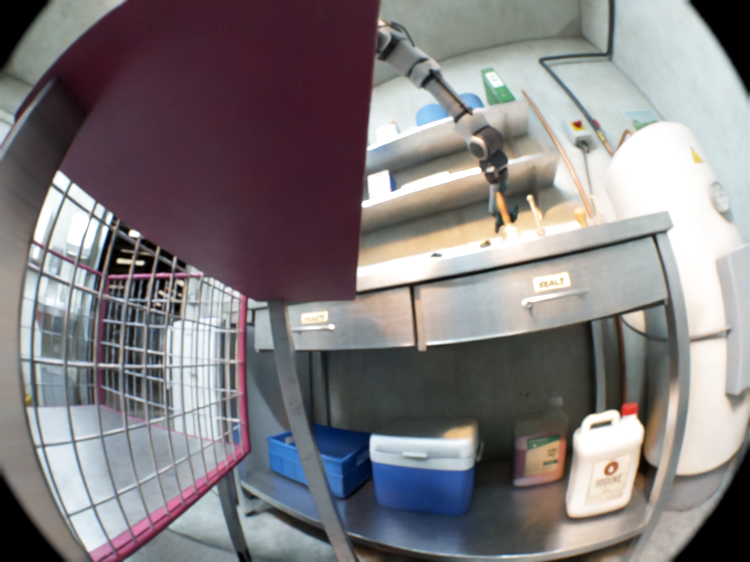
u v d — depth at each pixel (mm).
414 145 1135
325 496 349
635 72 550
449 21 1073
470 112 454
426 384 982
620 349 584
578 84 855
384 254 1245
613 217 717
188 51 51
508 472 605
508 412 784
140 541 62
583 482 283
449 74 1337
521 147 1000
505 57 1143
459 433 566
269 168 126
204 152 104
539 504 374
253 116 90
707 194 192
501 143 475
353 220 192
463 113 467
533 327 375
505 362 848
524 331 382
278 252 245
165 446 290
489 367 875
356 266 301
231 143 103
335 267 301
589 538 159
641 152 378
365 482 699
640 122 628
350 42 63
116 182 103
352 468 660
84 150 68
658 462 216
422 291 499
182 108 75
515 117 899
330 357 1253
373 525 444
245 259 257
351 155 123
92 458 137
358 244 238
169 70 55
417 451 549
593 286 331
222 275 308
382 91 1610
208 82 67
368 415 1068
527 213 934
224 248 224
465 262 452
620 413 529
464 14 997
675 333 210
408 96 1460
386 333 516
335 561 407
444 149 1157
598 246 334
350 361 1189
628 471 217
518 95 1053
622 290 297
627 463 229
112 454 181
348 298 489
